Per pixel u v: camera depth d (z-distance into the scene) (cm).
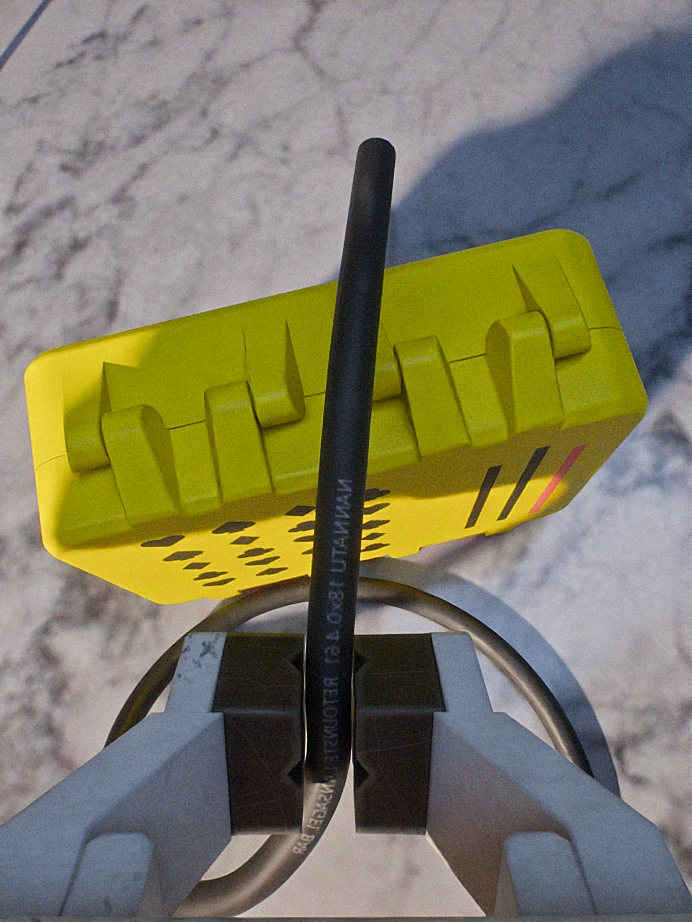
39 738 18.5
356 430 8.9
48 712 18.6
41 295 22.0
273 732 8.5
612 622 18.3
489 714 8.3
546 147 22.2
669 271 20.8
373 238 9.8
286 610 18.9
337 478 8.9
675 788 17.2
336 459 8.9
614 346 12.1
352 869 17.2
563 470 14.4
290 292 12.8
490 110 22.7
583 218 21.4
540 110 22.6
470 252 12.7
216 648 9.4
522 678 17.6
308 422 12.0
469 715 8.2
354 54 23.6
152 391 12.3
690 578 18.5
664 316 20.4
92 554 12.6
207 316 12.7
